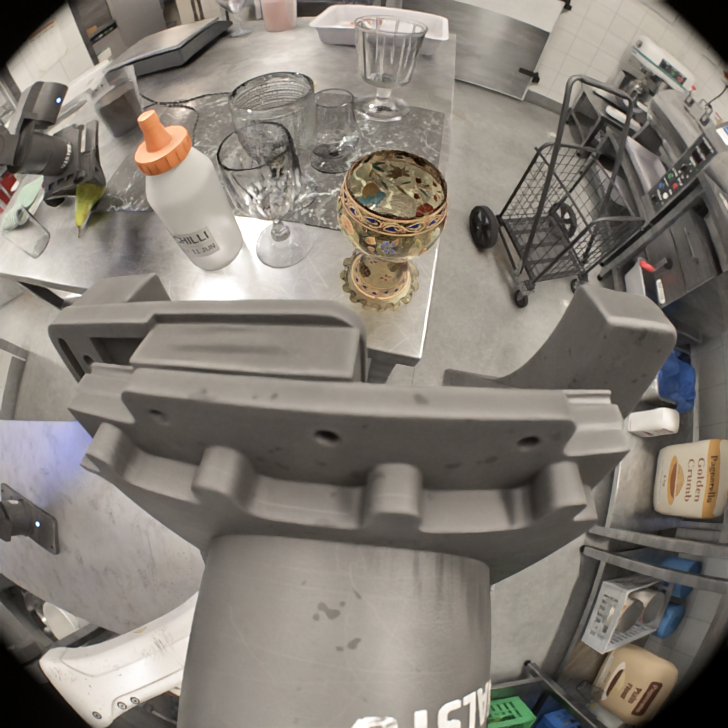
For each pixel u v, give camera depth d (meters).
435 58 0.545
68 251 0.366
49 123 0.191
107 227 0.378
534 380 0.065
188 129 0.436
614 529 0.933
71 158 0.266
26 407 1.101
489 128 1.730
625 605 0.718
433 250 0.385
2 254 0.363
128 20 1.210
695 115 0.631
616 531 0.916
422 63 0.530
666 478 0.929
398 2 1.336
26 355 1.169
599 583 0.873
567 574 1.063
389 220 0.216
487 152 1.650
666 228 0.921
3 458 0.320
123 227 0.379
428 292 0.369
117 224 0.380
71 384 1.164
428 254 0.383
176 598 0.308
